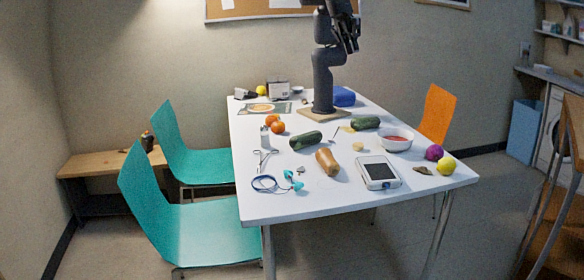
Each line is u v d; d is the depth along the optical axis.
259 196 0.916
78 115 1.835
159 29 1.768
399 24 2.058
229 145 2.153
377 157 1.061
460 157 2.630
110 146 1.971
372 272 1.514
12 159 1.154
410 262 1.547
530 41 2.350
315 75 1.488
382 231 1.824
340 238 1.797
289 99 1.863
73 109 1.811
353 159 1.114
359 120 1.349
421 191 0.900
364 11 1.980
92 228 1.840
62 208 1.674
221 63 1.937
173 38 1.811
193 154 1.845
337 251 1.693
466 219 1.825
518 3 2.165
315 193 0.920
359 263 1.588
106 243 1.712
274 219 0.825
